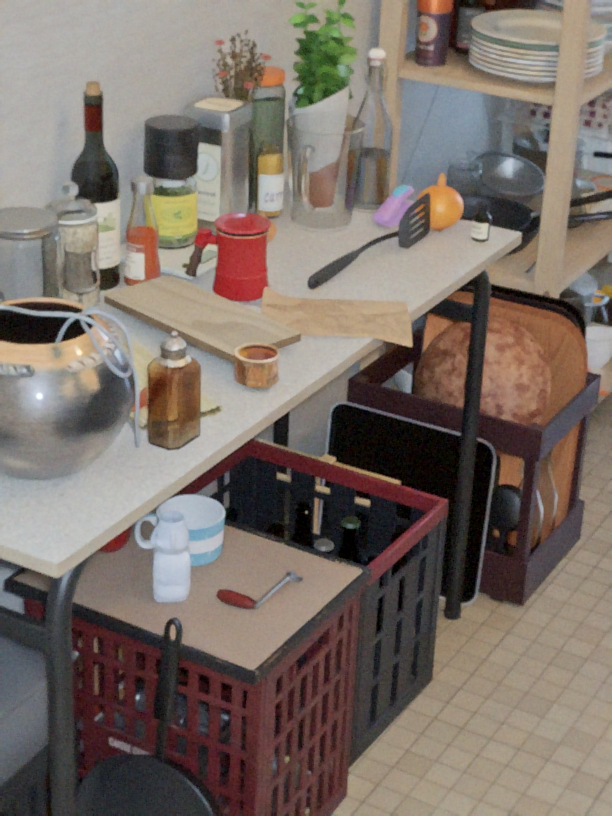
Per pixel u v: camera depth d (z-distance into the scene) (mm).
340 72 2861
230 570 2493
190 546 2475
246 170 2791
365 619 2645
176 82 2745
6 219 2362
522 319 3264
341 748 2616
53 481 2019
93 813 2466
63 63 2468
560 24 3321
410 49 3487
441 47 3284
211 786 2401
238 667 2263
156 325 2403
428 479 3182
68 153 2535
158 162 2621
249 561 2518
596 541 3459
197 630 2346
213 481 3205
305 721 2459
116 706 2435
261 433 3331
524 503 3125
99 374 1952
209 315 2419
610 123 3464
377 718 2809
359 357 2418
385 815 2657
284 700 2370
